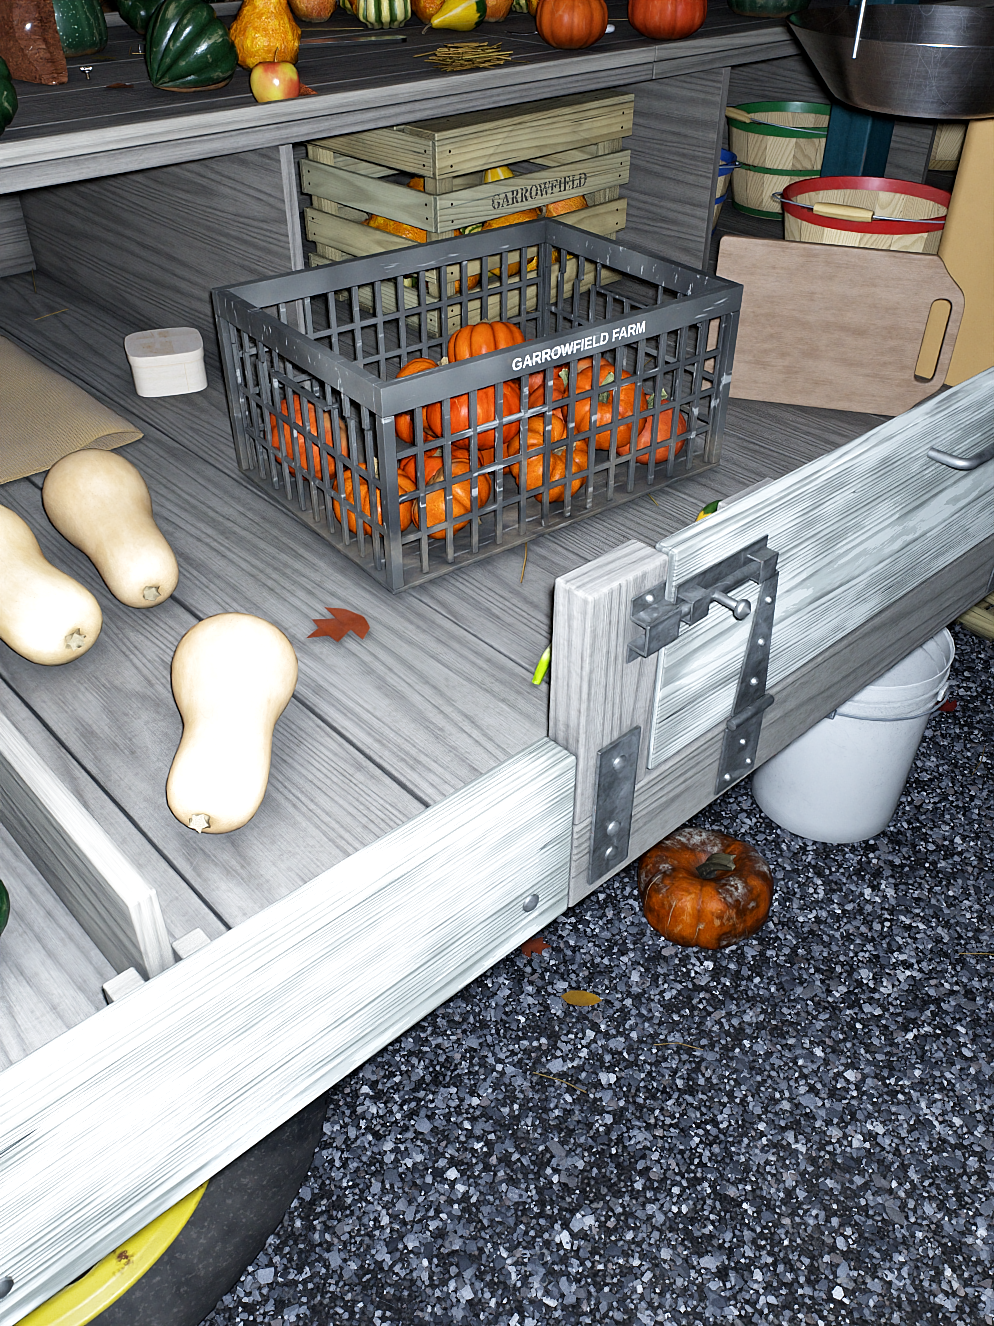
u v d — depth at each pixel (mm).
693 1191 1456
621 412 1293
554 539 1282
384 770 969
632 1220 1423
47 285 1995
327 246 1912
